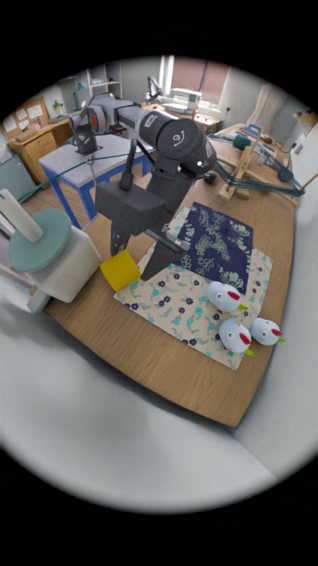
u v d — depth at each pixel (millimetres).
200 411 233
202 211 392
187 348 274
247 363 270
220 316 296
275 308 317
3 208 108
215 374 260
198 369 261
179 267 325
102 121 201
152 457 101
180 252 222
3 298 202
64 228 182
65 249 211
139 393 260
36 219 185
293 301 327
